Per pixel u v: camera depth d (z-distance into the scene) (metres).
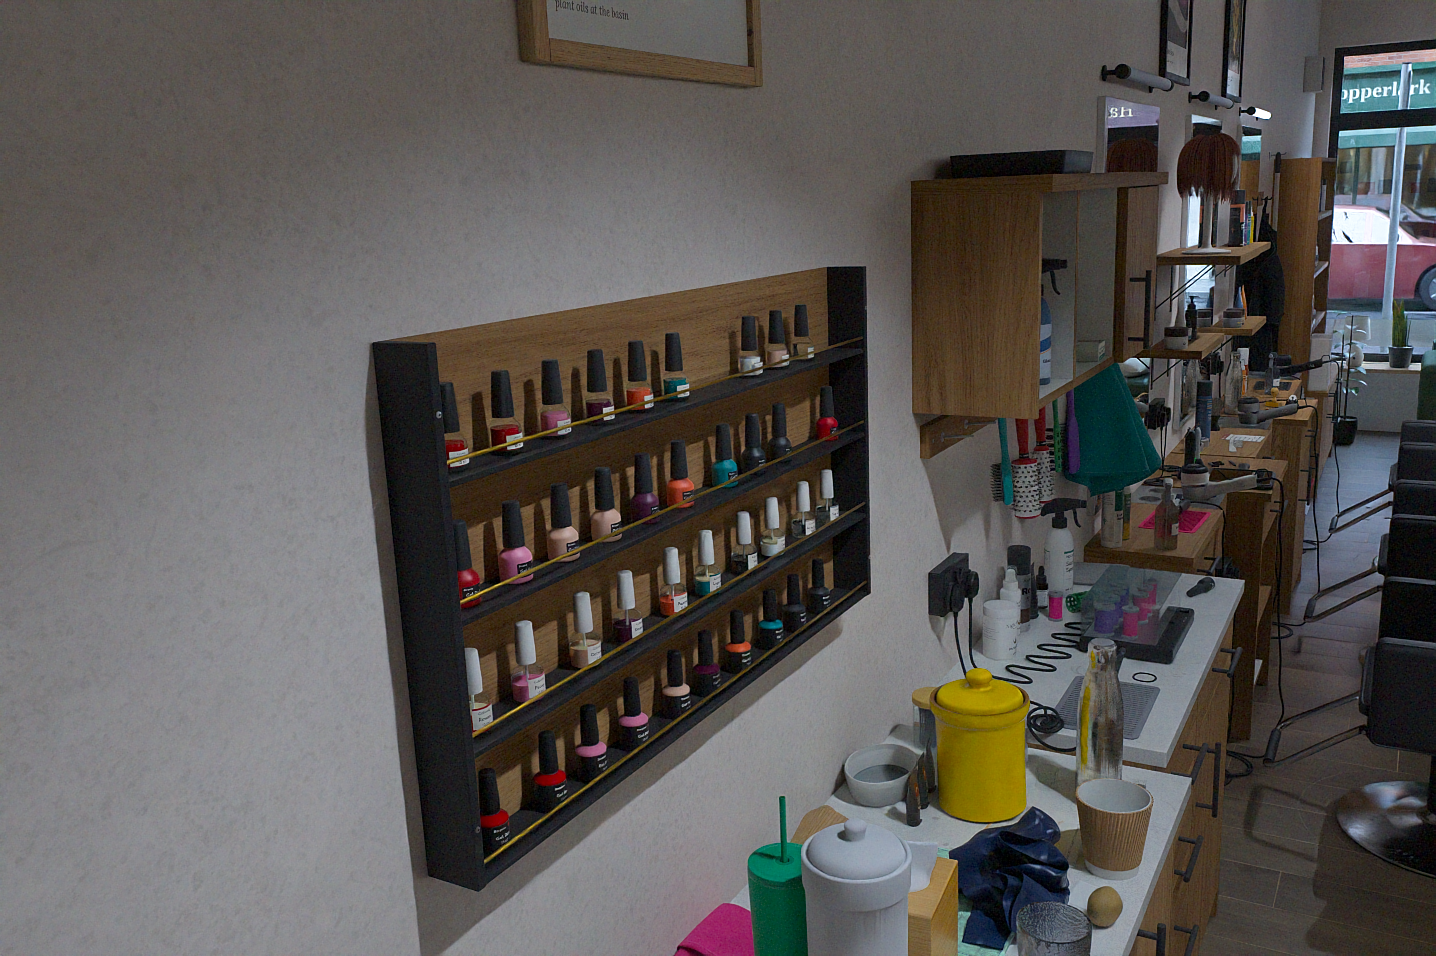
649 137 1.366
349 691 1.034
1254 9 5.619
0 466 0.763
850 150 1.840
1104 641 1.842
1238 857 3.375
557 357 1.242
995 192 1.996
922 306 2.100
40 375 0.781
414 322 1.068
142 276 0.838
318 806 1.013
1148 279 2.591
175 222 0.857
